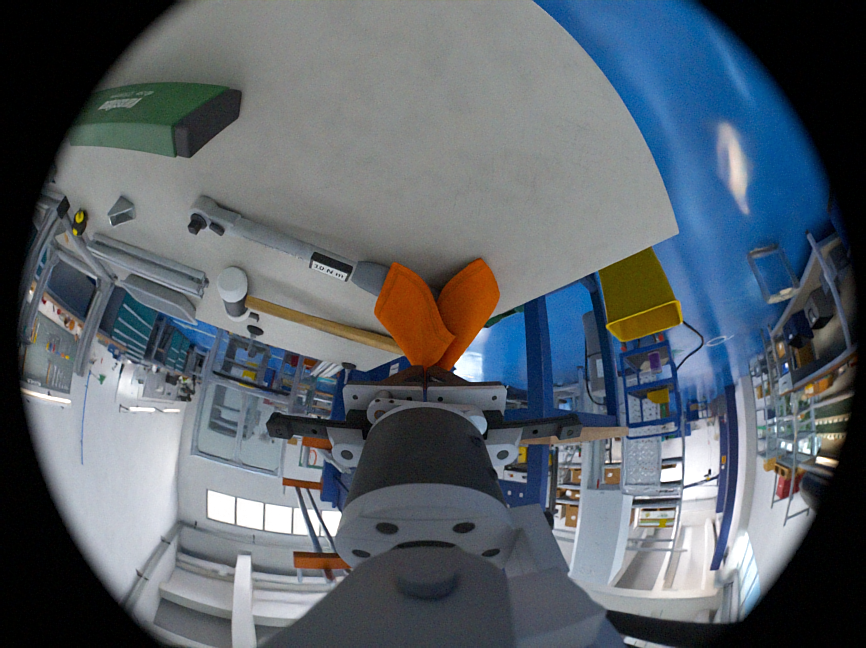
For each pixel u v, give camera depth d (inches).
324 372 59.60
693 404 243.85
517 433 4.55
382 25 2.04
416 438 3.01
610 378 36.62
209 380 57.57
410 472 2.39
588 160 4.23
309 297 11.63
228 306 9.88
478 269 8.01
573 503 263.60
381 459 2.74
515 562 2.04
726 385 164.37
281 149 4.42
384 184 5.66
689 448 364.10
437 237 7.39
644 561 213.15
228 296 8.78
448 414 3.73
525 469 181.51
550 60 2.40
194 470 189.52
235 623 55.53
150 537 65.69
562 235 6.60
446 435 3.14
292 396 74.02
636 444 97.14
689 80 8.23
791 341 28.73
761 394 72.15
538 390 21.88
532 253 7.54
